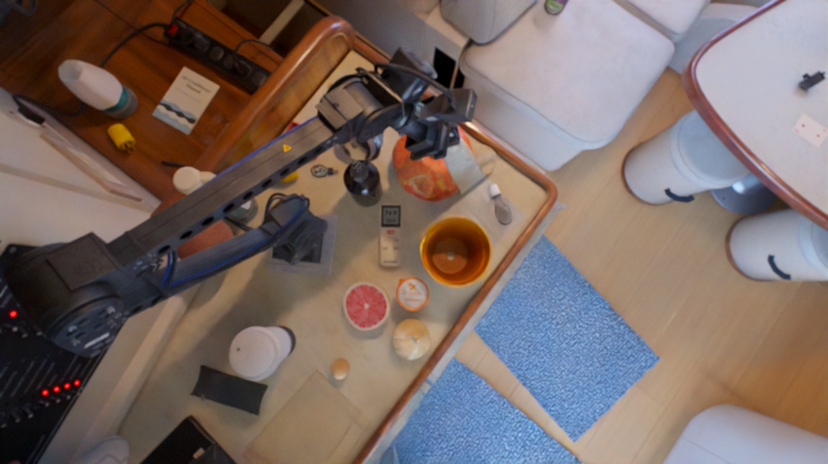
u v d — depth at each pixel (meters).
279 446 0.872
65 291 0.384
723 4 1.649
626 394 1.782
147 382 0.891
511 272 0.959
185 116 0.984
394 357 0.902
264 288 0.917
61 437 0.754
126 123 0.986
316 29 0.845
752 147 1.182
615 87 1.493
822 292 1.844
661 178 1.649
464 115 0.570
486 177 0.952
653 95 1.949
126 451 0.790
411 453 1.733
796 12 1.235
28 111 0.735
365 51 0.963
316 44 0.843
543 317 1.805
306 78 0.905
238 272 0.921
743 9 1.601
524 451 1.733
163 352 0.899
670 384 1.789
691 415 1.774
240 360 0.732
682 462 1.614
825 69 1.213
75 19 0.898
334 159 0.955
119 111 0.956
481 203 0.945
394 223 0.916
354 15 1.842
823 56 1.218
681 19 1.527
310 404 0.883
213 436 0.879
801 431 1.389
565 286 1.817
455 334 0.885
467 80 1.682
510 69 1.494
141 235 0.434
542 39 1.510
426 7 1.501
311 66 0.891
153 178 0.971
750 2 1.617
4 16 0.847
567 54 1.499
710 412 1.674
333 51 0.929
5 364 0.544
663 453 1.754
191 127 0.981
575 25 1.519
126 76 1.001
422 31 1.592
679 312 1.827
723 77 1.207
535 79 1.490
